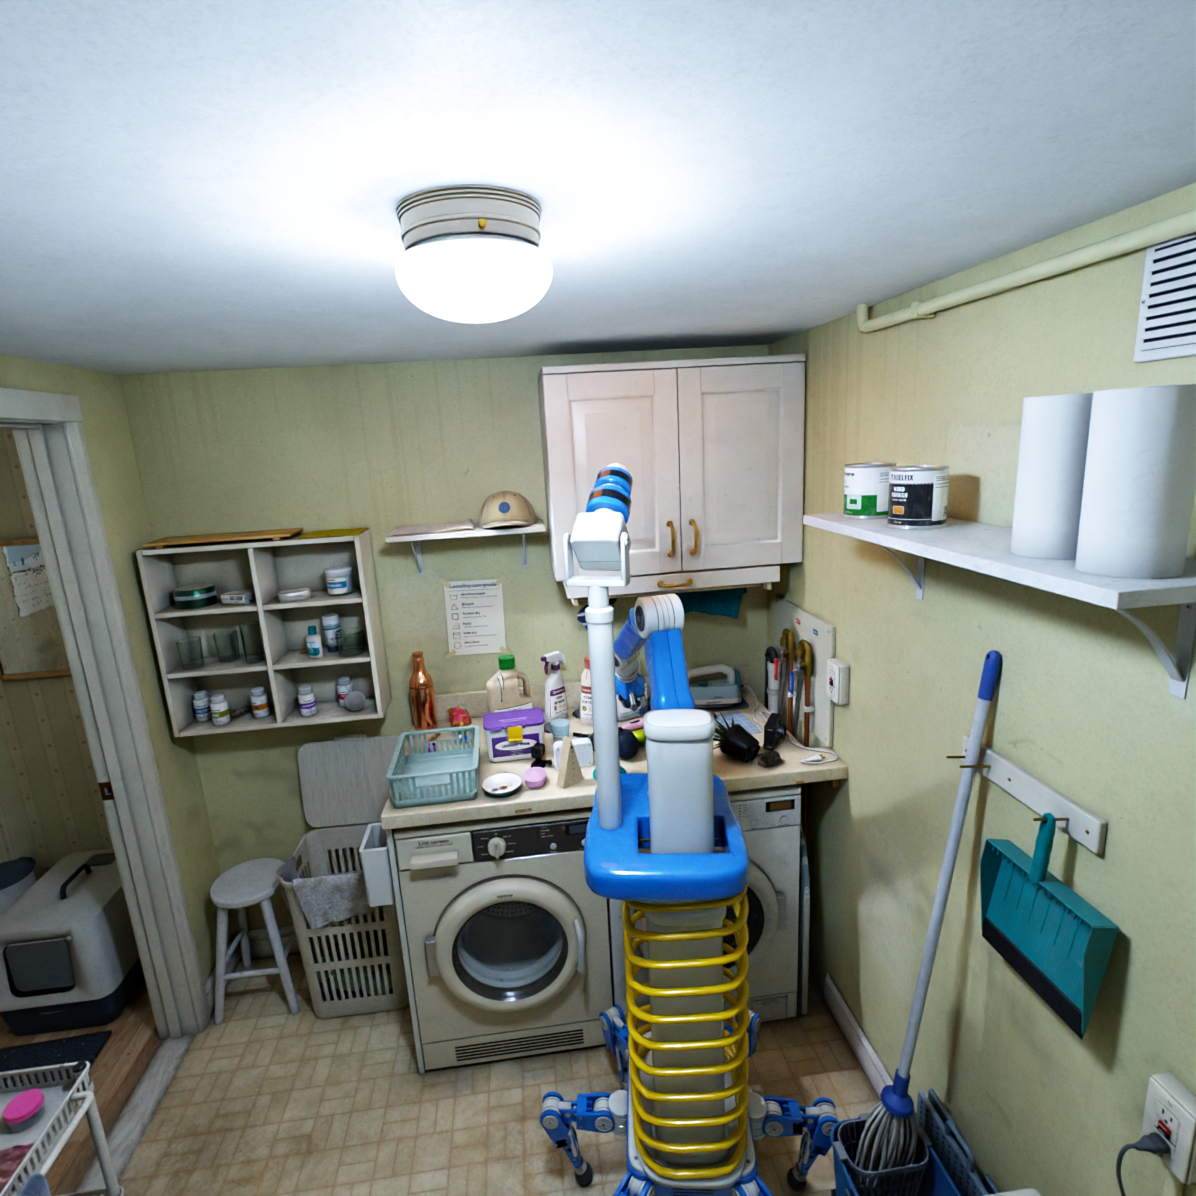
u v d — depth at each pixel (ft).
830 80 1.844
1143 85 1.980
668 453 6.737
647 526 6.887
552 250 3.336
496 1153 6.044
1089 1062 3.833
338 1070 6.952
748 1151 5.059
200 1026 7.502
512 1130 6.238
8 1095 4.165
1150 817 3.331
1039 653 3.970
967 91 1.953
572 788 6.376
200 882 7.814
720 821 4.799
